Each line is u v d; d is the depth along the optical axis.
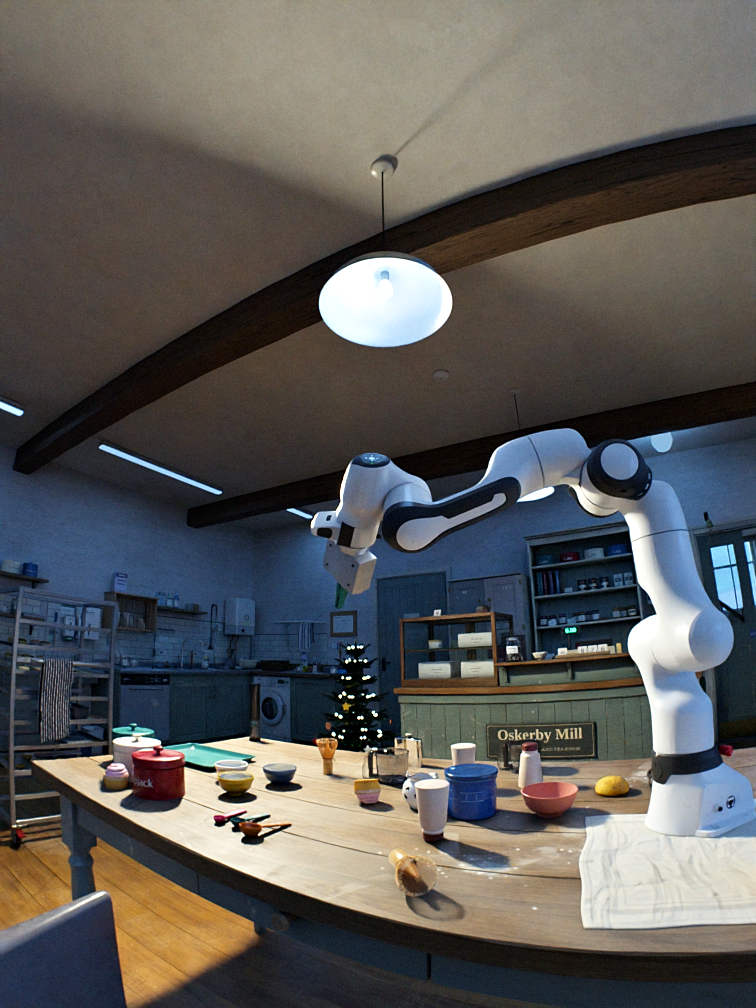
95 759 1.079
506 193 1.650
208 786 0.985
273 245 1.964
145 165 1.451
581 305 2.376
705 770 0.591
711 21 0.868
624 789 0.815
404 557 5.536
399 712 5.016
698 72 1.050
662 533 0.732
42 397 2.997
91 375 2.818
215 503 5.510
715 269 1.983
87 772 0.945
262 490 5.156
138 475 4.609
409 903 0.485
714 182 1.299
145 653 4.764
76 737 2.213
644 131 1.332
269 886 0.530
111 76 1.065
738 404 3.014
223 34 1.013
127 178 1.491
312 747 1.532
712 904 0.359
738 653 3.551
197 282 2.143
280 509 5.131
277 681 5.201
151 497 5.263
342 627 5.661
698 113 1.204
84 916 0.458
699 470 4.162
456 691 2.592
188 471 4.566
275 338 2.313
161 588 5.169
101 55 0.984
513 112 1.336
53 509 4.081
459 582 4.557
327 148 1.494
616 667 2.239
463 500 0.794
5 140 1.166
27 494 3.837
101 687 3.975
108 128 1.256
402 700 2.750
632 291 2.230
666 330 2.523
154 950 1.078
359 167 1.588
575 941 0.359
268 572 6.502
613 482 0.736
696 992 0.308
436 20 1.018
